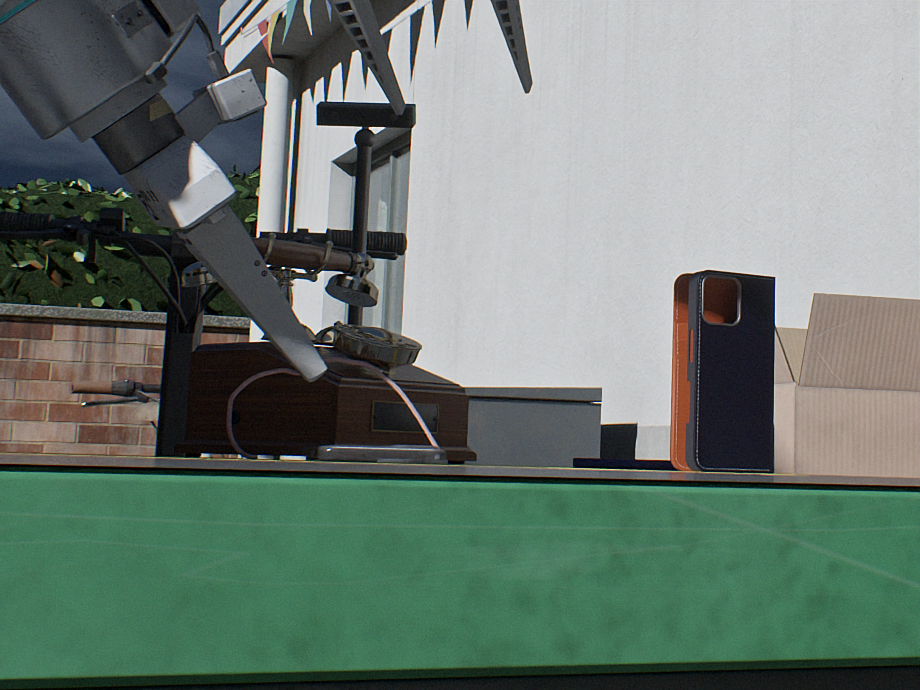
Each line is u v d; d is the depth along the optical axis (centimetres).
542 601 27.2
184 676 24.7
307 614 25.6
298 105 663.0
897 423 216.6
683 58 336.8
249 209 811.1
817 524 29.5
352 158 597.1
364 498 26.2
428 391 144.6
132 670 24.4
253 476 25.6
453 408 146.3
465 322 447.4
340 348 143.4
